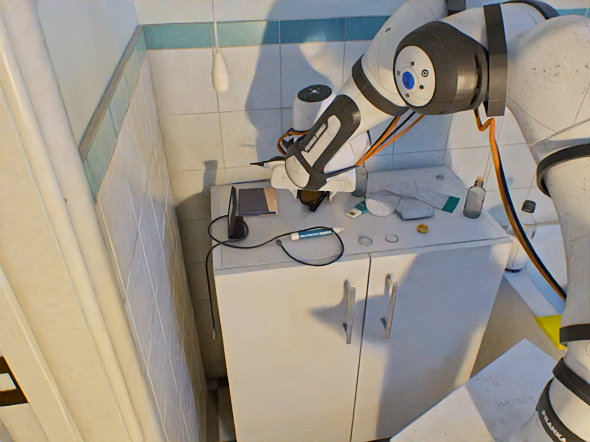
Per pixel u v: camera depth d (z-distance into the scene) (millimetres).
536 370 798
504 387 770
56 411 530
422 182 1252
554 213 1509
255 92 1121
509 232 1326
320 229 1050
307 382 1196
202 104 1115
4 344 462
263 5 1027
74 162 433
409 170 1307
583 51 438
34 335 478
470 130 1281
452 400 751
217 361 1633
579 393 525
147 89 970
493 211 1460
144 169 842
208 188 1245
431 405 1355
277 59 1086
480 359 1507
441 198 1181
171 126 1133
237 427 1255
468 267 1060
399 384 1270
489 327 1433
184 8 1004
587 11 1149
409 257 1011
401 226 1086
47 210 407
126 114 734
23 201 394
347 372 1201
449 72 495
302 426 1304
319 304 1045
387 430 1391
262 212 1128
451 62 491
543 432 603
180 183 1222
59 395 526
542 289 1553
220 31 1031
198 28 1020
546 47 450
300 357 1137
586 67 436
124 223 645
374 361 1195
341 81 1141
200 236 1327
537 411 632
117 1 809
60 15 497
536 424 623
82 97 547
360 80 697
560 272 1542
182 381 1060
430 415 729
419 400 1330
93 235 474
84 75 564
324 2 1045
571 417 553
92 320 485
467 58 489
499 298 1362
